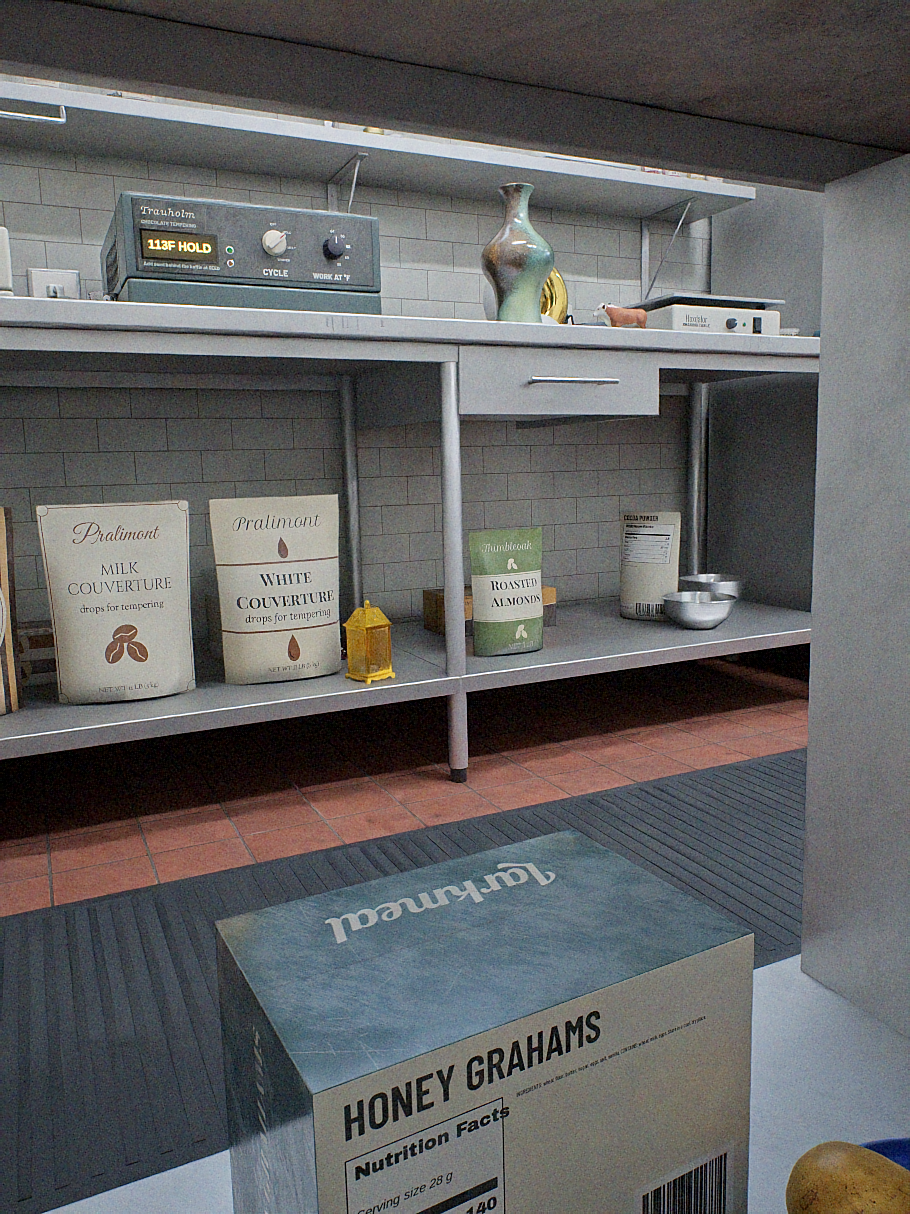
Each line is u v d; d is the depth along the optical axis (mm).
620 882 524
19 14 447
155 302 1546
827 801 725
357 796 1755
